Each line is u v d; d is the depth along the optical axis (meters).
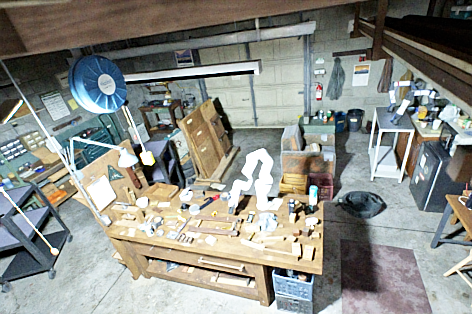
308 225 2.061
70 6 0.384
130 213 2.299
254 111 5.933
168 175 3.497
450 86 0.588
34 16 0.413
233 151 5.152
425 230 2.861
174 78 1.615
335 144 4.522
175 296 2.592
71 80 0.984
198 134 4.169
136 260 2.639
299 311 2.242
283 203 2.350
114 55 2.596
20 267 3.008
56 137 4.523
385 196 3.438
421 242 2.733
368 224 3.054
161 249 2.395
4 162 3.416
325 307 2.287
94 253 3.286
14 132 3.902
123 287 2.774
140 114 6.581
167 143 3.627
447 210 2.349
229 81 5.733
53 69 4.424
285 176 3.891
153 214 2.484
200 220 2.250
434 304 2.180
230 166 4.746
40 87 4.233
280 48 5.013
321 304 2.315
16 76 3.896
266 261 1.850
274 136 5.633
